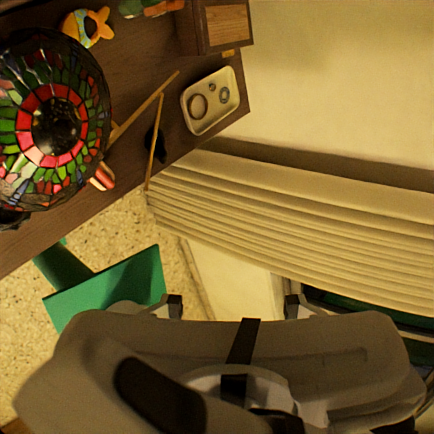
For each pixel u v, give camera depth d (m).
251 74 1.232
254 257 1.477
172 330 0.169
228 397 0.116
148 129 0.763
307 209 1.152
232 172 1.334
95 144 0.428
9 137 0.313
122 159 0.715
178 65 0.808
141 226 1.870
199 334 0.167
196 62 0.855
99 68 0.452
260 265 1.482
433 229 0.877
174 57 0.794
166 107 0.797
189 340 0.161
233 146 1.456
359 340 0.151
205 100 0.885
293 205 1.187
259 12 1.092
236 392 0.115
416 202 0.906
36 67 0.338
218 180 1.411
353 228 1.075
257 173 1.270
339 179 1.081
